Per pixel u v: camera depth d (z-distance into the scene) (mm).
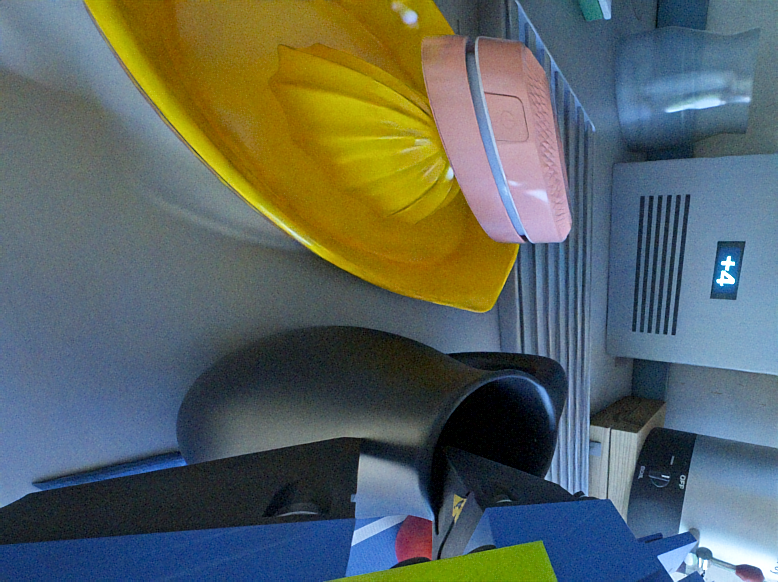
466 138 116
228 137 98
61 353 82
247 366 96
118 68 83
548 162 129
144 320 93
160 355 97
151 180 91
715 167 355
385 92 110
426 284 154
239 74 98
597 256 389
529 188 132
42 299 79
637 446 401
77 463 86
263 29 101
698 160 358
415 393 96
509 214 145
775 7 431
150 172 90
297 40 109
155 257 93
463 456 101
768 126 469
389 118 112
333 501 53
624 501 426
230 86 97
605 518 85
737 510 361
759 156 339
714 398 612
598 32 312
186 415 92
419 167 124
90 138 81
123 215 87
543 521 70
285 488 53
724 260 377
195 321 102
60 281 81
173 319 98
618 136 394
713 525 366
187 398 93
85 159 81
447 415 88
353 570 162
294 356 100
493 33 181
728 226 367
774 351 390
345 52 122
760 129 473
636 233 402
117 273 88
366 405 94
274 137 107
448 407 88
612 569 67
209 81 93
